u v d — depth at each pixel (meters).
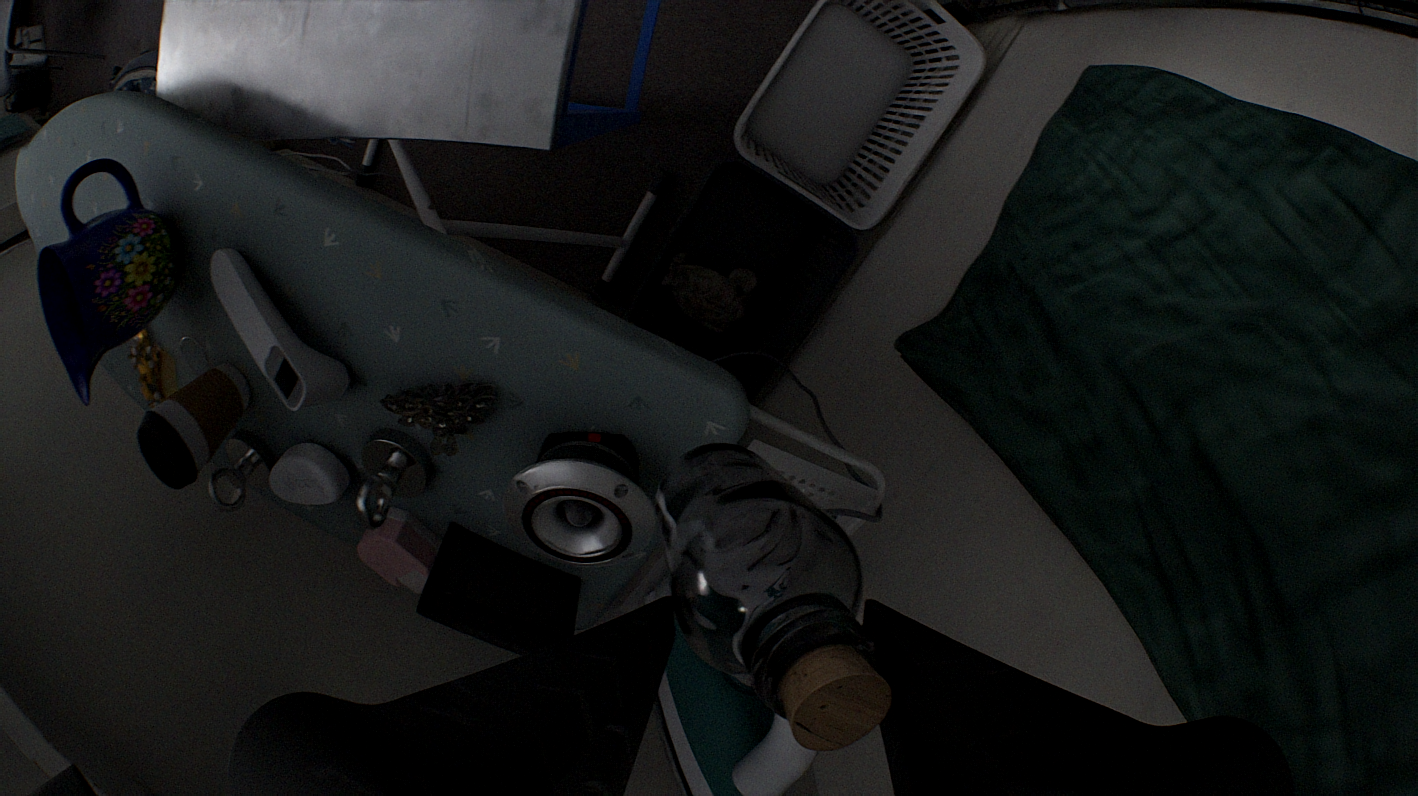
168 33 0.172
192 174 0.194
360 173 0.898
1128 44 0.462
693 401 0.329
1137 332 0.297
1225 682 0.149
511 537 0.384
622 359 0.308
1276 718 0.104
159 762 0.108
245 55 0.218
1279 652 0.121
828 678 0.056
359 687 0.303
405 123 0.284
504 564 0.373
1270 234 0.214
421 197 0.624
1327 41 0.161
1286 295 0.194
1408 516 0.071
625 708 0.066
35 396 0.158
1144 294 0.312
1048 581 0.370
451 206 1.018
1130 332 0.303
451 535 0.358
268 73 0.233
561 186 1.033
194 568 0.256
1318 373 0.156
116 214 0.144
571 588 0.400
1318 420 0.148
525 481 0.274
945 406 0.601
